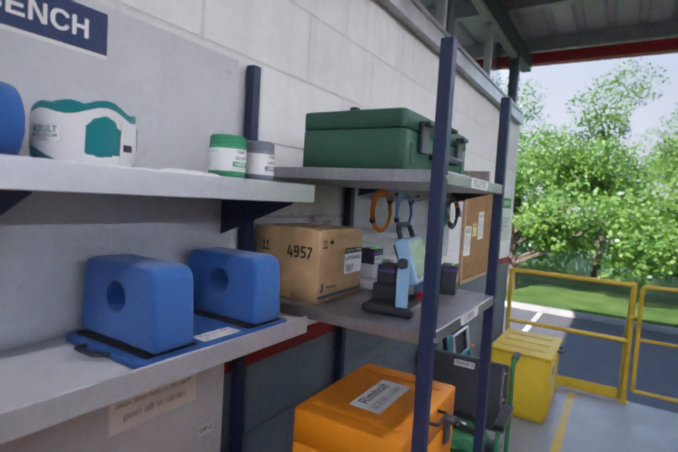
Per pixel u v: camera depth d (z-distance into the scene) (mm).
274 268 1032
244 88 1278
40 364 749
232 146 993
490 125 3553
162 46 1022
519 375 3586
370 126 1115
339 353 1788
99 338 851
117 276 826
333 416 1237
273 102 1386
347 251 1325
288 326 1051
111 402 689
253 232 1358
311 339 1669
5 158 546
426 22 2201
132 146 773
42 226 841
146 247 1030
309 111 1545
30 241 826
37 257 838
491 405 2201
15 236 805
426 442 1015
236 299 1012
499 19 3616
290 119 1462
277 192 979
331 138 1177
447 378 2309
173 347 803
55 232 861
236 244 1302
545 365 3489
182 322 817
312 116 1208
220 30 1188
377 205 1978
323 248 1210
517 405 3597
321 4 1553
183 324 819
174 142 1070
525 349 3656
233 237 1290
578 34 4492
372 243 1975
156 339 774
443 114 965
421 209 2415
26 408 588
